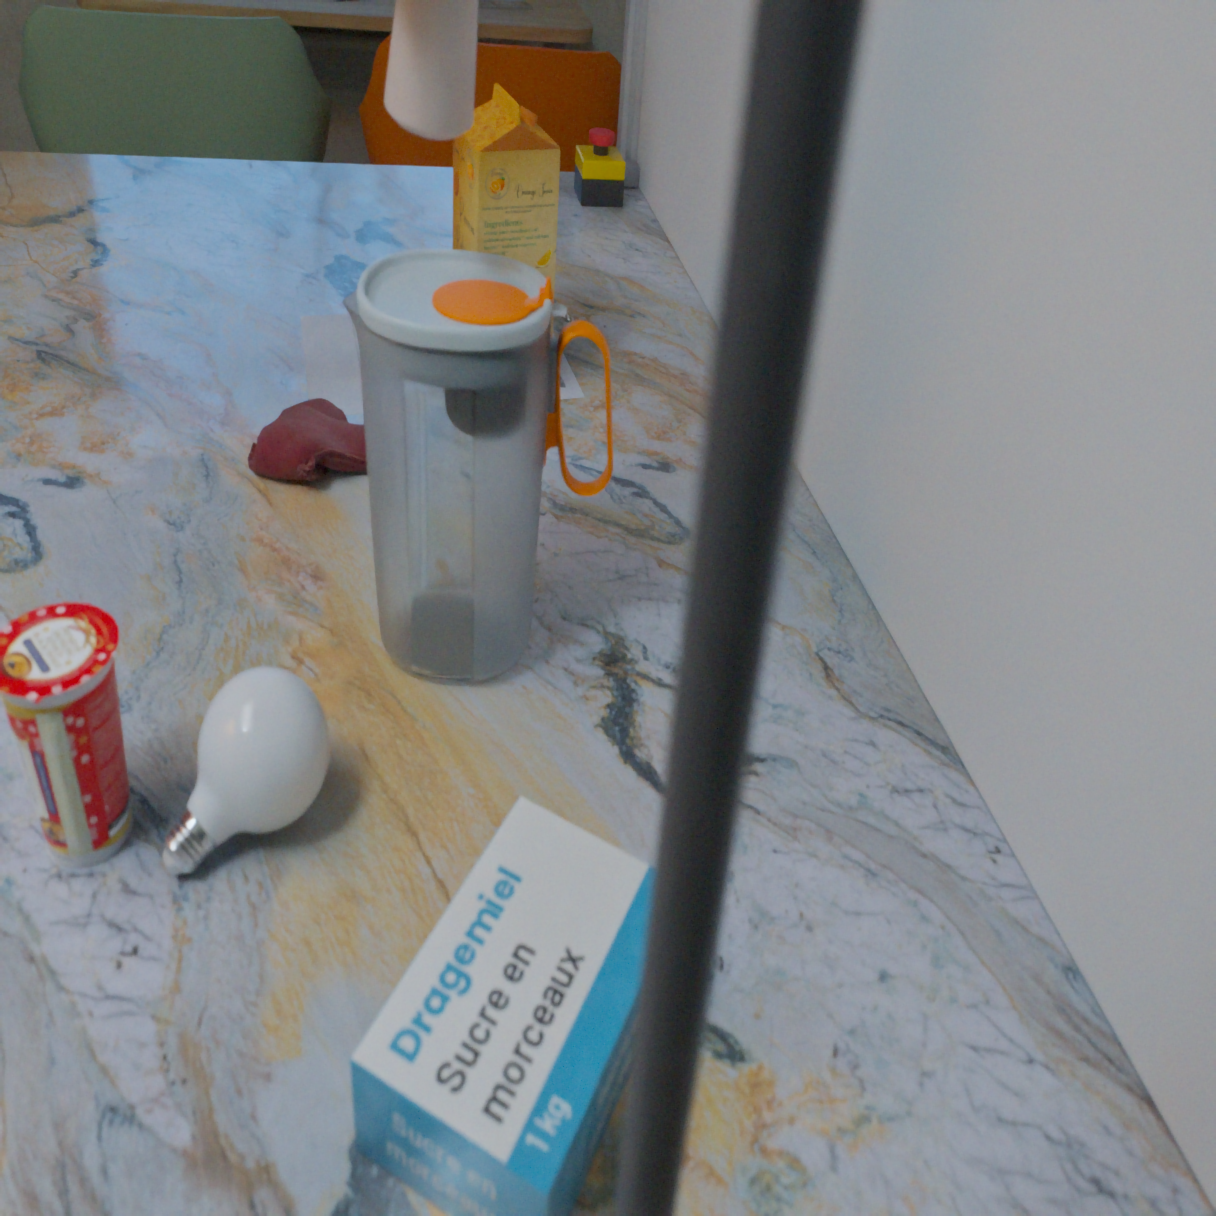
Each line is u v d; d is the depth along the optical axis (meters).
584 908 0.546
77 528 0.847
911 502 0.804
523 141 0.985
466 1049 0.481
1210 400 0.507
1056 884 0.639
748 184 0.160
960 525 0.735
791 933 0.620
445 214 1.467
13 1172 0.481
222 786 0.594
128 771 0.664
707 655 0.196
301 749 0.605
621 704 0.754
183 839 0.595
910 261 0.794
